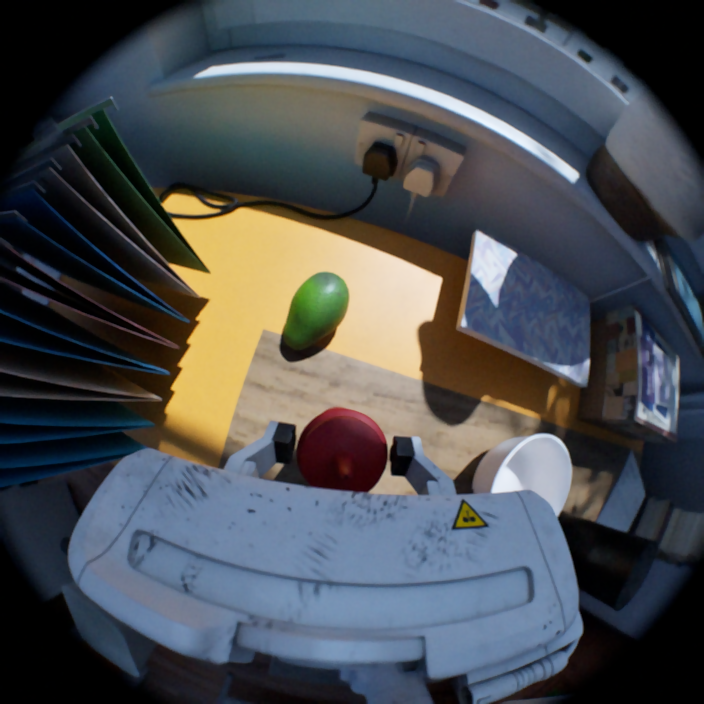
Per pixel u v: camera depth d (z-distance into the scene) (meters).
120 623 0.267
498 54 0.148
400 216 0.454
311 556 0.068
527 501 0.090
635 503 0.331
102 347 0.169
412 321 0.340
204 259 0.326
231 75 0.190
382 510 0.087
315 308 0.264
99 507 0.053
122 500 0.063
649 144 0.085
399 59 0.222
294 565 0.064
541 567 0.061
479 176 0.297
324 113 0.274
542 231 0.330
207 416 0.293
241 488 0.086
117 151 0.092
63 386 0.125
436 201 0.383
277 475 0.288
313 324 0.271
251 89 0.236
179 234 0.205
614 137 0.126
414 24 0.144
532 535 0.075
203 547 0.061
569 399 0.350
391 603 0.057
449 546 0.074
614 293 0.339
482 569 0.065
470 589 0.060
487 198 0.329
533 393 0.343
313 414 0.305
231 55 0.202
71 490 0.682
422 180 0.294
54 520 0.469
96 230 0.127
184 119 0.294
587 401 0.331
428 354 0.335
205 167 0.441
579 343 0.287
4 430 0.056
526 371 0.348
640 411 0.224
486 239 0.295
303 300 0.265
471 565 0.066
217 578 0.055
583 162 0.223
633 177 0.135
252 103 0.265
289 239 0.343
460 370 0.336
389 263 0.352
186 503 0.073
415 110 0.214
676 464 0.504
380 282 0.345
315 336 0.285
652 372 0.238
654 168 0.099
